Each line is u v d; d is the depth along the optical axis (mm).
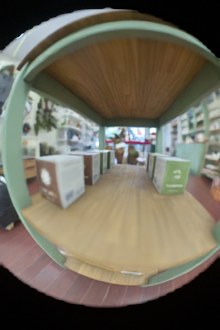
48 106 1562
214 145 1030
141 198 186
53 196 142
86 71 146
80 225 106
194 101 118
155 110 351
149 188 235
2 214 203
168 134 4072
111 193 214
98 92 253
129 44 62
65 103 222
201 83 65
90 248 68
